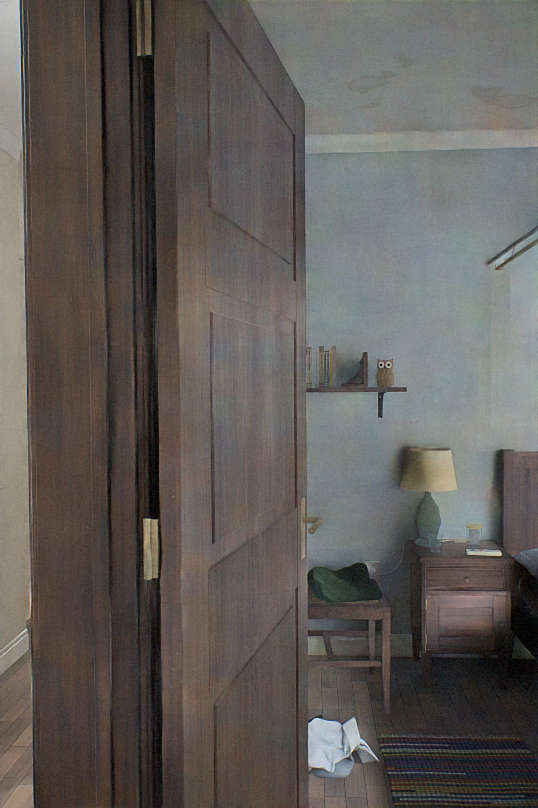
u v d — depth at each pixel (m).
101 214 0.994
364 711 2.901
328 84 2.832
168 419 1.013
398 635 3.492
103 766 1.019
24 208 1.025
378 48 2.536
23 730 2.762
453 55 2.594
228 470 1.223
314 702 2.987
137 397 1.020
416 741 2.645
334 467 3.495
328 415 3.489
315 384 3.327
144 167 1.013
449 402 3.450
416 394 3.459
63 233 1.010
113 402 1.013
